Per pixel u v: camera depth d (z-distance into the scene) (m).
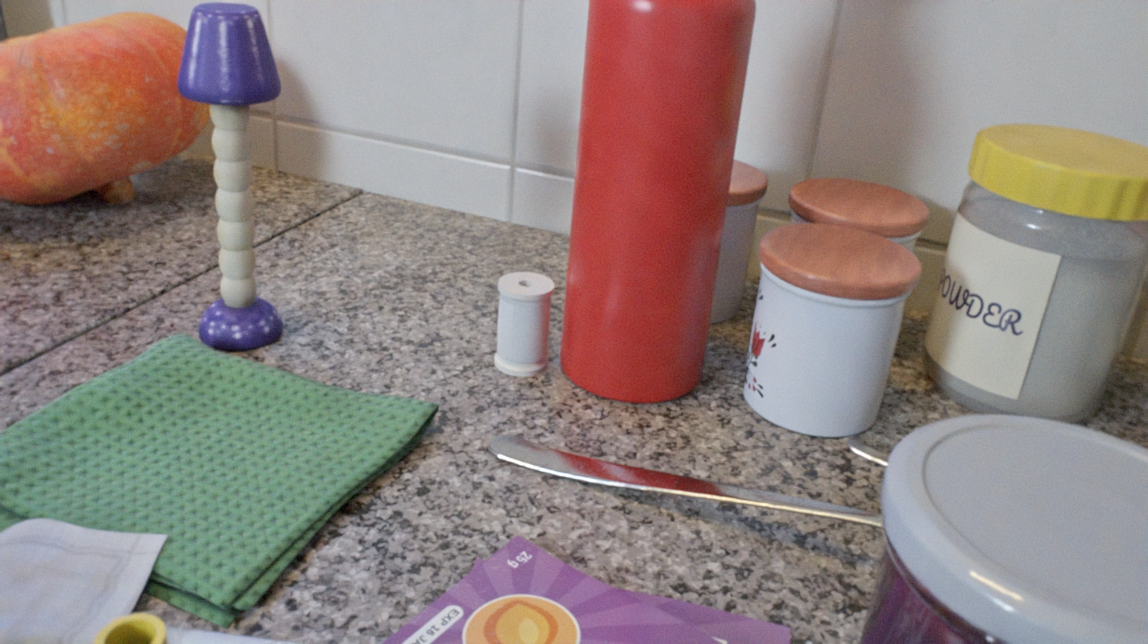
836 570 0.374
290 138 0.743
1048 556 0.201
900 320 0.451
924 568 0.203
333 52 0.701
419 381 0.480
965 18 0.541
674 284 0.450
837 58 0.573
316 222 0.662
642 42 0.405
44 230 0.615
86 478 0.382
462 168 0.696
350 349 0.505
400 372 0.487
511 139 0.673
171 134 0.620
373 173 0.726
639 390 0.470
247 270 0.491
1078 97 0.534
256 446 0.410
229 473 0.392
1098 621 0.183
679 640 0.323
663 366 0.467
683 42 0.402
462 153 0.691
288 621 0.330
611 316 0.458
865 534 0.396
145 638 0.188
